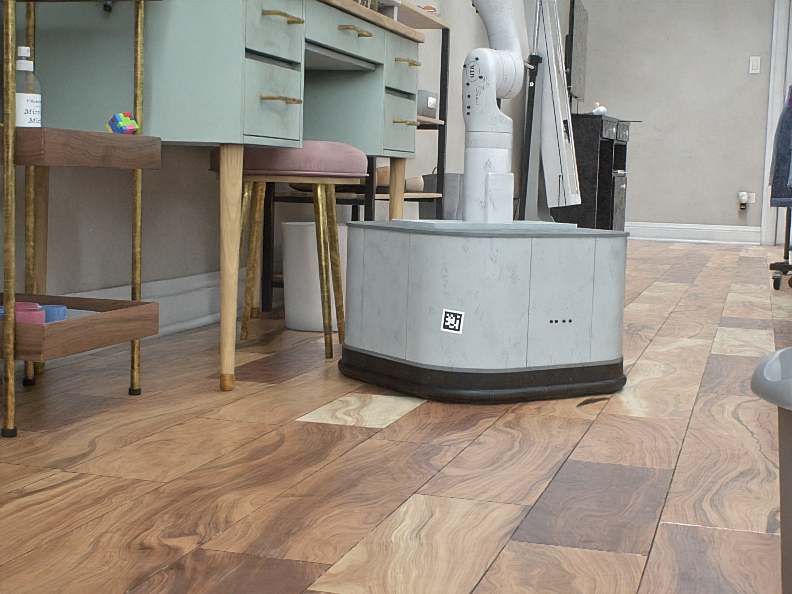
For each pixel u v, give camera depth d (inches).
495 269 83.87
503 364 84.77
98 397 82.54
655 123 338.50
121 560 48.40
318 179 101.54
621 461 68.46
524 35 280.67
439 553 50.61
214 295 126.01
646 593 46.47
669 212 339.42
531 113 230.75
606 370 90.04
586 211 277.83
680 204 338.41
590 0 340.70
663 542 53.18
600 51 341.08
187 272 120.96
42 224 89.62
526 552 51.13
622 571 49.02
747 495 61.78
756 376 32.58
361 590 45.79
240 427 74.32
